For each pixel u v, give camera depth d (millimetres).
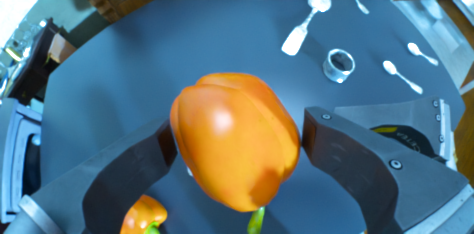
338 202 212
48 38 545
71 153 271
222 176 74
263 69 294
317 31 318
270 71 292
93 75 337
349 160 62
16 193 205
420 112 70
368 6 347
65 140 284
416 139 73
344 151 65
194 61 313
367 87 268
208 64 307
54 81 365
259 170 76
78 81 340
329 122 73
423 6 1098
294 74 286
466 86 612
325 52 298
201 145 76
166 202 232
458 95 235
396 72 265
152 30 361
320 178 227
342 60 278
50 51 516
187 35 339
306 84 278
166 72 311
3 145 190
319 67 288
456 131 820
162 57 325
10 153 220
